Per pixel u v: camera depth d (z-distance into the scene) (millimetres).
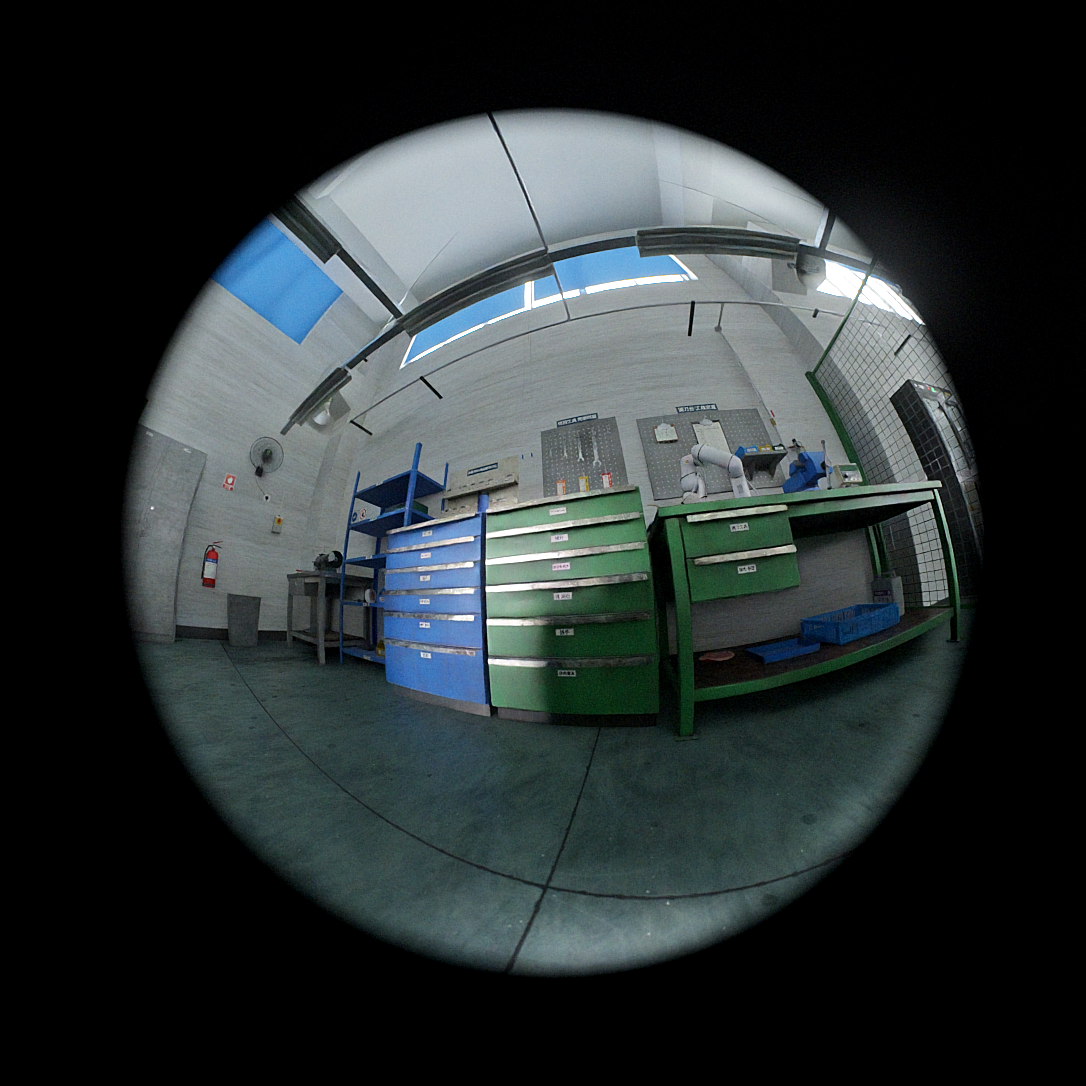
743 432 1445
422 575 1245
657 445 1622
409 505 1675
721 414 1519
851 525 1028
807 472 691
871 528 951
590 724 894
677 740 675
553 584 994
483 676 1031
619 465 1674
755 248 705
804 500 694
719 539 798
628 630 904
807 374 1305
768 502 742
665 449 1599
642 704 823
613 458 1698
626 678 865
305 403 1775
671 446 1590
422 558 1267
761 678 668
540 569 1059
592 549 977
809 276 909
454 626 1125
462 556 1190
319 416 2567
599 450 1742
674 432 1575
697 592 787
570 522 1027
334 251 645
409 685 1138
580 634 954
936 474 555
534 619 986
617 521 1005
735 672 802
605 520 986
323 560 1936
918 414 591
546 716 952
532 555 1046
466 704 1065
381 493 2013
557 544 1060
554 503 1104
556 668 950
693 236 788
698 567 803
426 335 3207
